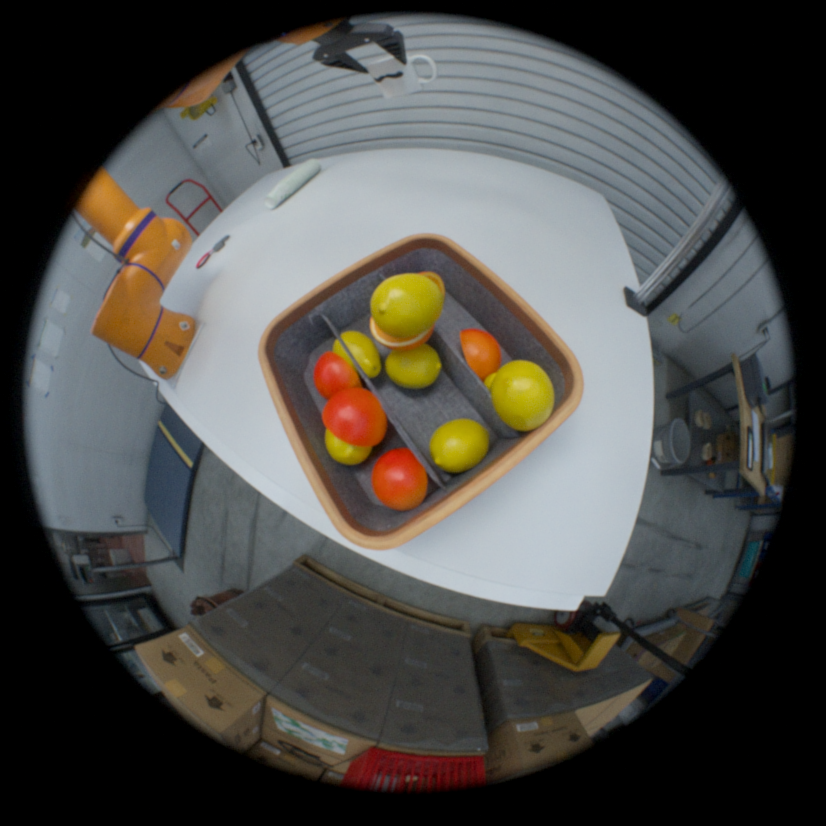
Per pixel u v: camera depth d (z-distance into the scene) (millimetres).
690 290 543
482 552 253
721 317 425
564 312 328
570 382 209
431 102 403
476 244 386
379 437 240
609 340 306
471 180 473
